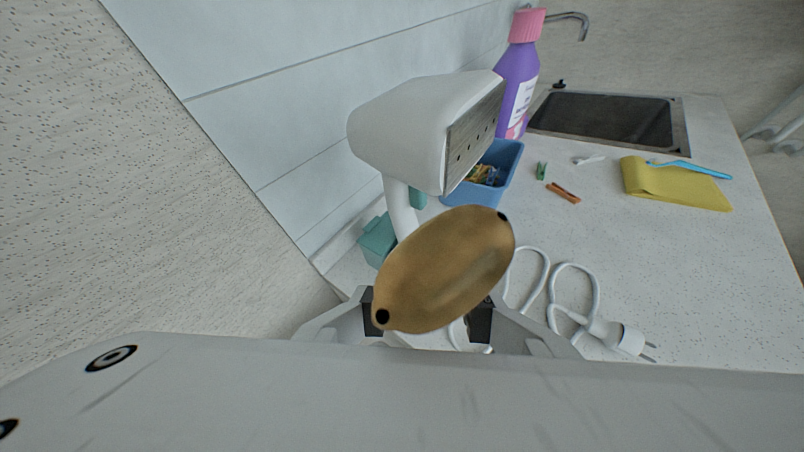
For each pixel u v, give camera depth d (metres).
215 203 0.233
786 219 0.781
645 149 0.538
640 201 0.430
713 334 0.272
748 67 0.637
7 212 0.142
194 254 0.236
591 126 0.862
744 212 0.386
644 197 0.433
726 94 0.688
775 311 0.281
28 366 0.174
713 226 0.374
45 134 0.142
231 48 0.190
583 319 0.281
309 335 0.070
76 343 0.191
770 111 0.662
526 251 0.384
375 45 0.306
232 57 0.193
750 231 0.360
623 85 0.805
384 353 0.053
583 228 0.403
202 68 0.181
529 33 0.413
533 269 0.359
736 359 0.253
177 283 0.234
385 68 0.337
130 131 0.169
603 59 0.792
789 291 0.294
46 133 0.142
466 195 0.429
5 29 0.120
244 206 0.258
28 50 0.127
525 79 0.448
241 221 0.262
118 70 0.154
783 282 0.303
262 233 0.290
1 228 0.142
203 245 0.240
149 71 0.165
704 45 0.656
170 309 0.238
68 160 0.152
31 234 0.152
